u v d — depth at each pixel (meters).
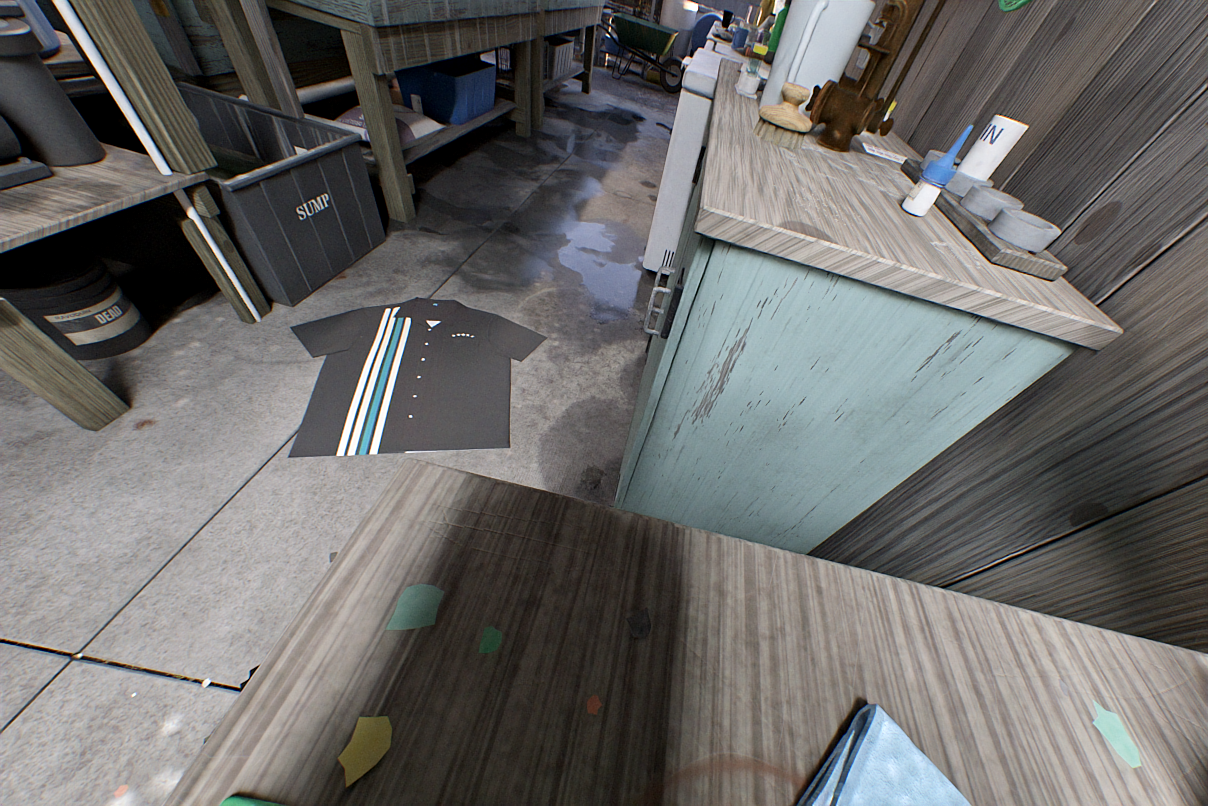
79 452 0.975
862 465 0.683
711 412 0.643
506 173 2.584
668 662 0.186
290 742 0.143
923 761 0.169
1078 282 0.525
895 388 0.555
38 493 0.902
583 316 1.770
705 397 0.621
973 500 0.593
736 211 0.421
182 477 0.988
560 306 1.781
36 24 1.244
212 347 1.251
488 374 1.419
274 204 1.260
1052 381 0.525
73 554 0.845
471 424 1.267
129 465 0.980
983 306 0.443
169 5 1.453
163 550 0.883
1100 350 0.480
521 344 1.554
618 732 0.165
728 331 0.528
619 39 5.037
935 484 0.668
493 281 1.793
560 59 3.618
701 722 0.173
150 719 0.716
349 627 0.168
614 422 1.408
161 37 1.529
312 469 1.070
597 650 0.182
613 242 2.286
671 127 4.284
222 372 1.202
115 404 1.033
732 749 0.169
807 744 0.176
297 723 0.146
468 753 0.151
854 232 0.460
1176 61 0.478
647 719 0.170
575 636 0.184
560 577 0.200
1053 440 0.506
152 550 0.879
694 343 0.550
